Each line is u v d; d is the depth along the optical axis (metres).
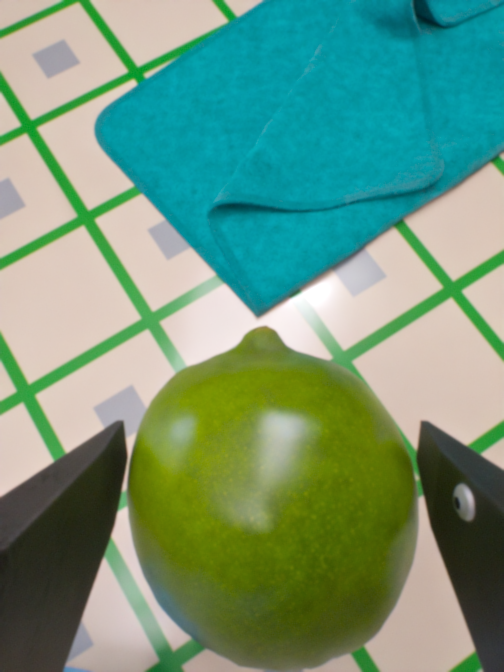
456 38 0.343
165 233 0.308
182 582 0.106
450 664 0.245
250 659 0.110
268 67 0.339
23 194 0.315
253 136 0.324
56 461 0.105
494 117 0.317
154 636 0.248
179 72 0.338
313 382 0.112
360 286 0.298
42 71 0.341
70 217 0.311
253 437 0.105
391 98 0.327
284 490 0.101
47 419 0.277
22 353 0.287
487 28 0.344
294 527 0.100
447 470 0.105
